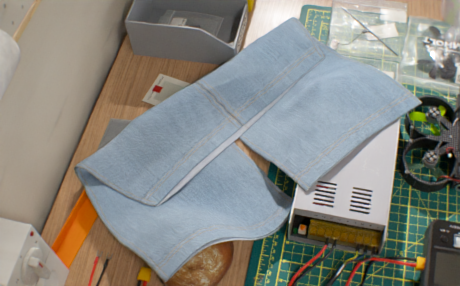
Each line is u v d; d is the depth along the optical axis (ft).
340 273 2.237
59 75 2.542
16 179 2.309
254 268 2.307
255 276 2.288
